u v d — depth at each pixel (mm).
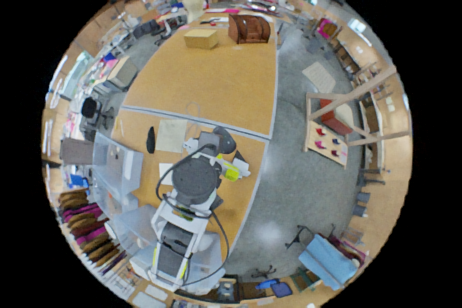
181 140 537
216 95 568
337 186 1358
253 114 555
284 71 1625
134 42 1918
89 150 814
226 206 500
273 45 645
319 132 1327
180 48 633
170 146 533
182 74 590
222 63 600
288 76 1611
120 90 1521
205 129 545
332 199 1327
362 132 919
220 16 749
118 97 1580
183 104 562
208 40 529
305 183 1385
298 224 1292
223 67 595
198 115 551
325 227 1239
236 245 1262
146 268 177
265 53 622
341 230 1159
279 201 1358
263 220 1323
